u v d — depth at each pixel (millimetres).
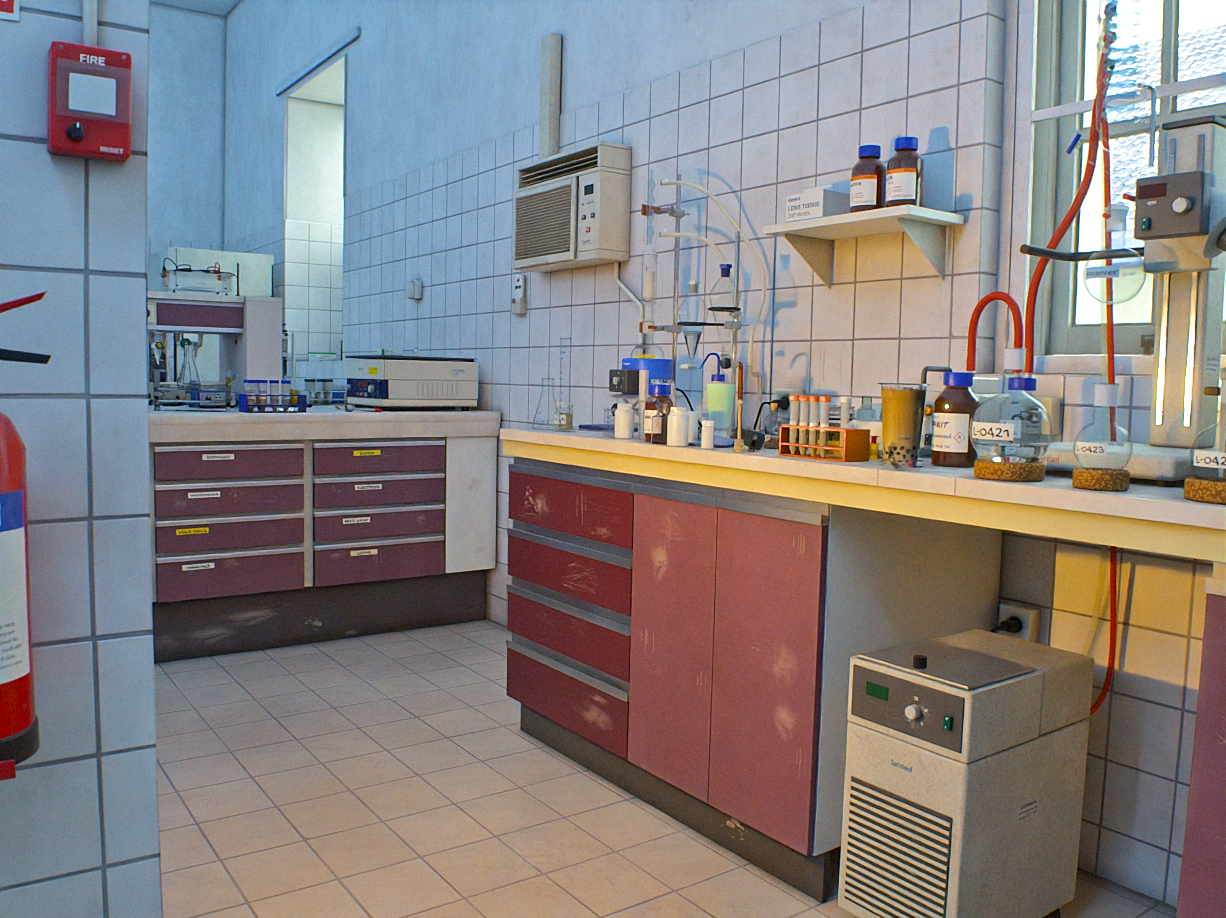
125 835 1241
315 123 6454
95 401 1186
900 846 1715
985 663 1752
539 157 3745
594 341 3570
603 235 3315
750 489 2019
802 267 2741
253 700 3135
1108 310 1879
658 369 2854
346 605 3898
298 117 6386
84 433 1182
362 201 5308
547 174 3572
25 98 1115
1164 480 1522
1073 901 1981
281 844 2172
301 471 3667
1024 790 1721
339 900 1944
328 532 3745
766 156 2840
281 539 3642
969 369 2132
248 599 3670
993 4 2250
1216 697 1309
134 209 1195
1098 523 1424
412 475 3924
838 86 2613
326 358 6357
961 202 2320
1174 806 1948
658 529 2298
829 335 2668
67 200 1151
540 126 3733
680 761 2254
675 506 2245
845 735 1975
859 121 2562
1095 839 2085
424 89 4676
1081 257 1830
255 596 3684
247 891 1964
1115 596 1998
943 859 1642
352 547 3801
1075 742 1813
